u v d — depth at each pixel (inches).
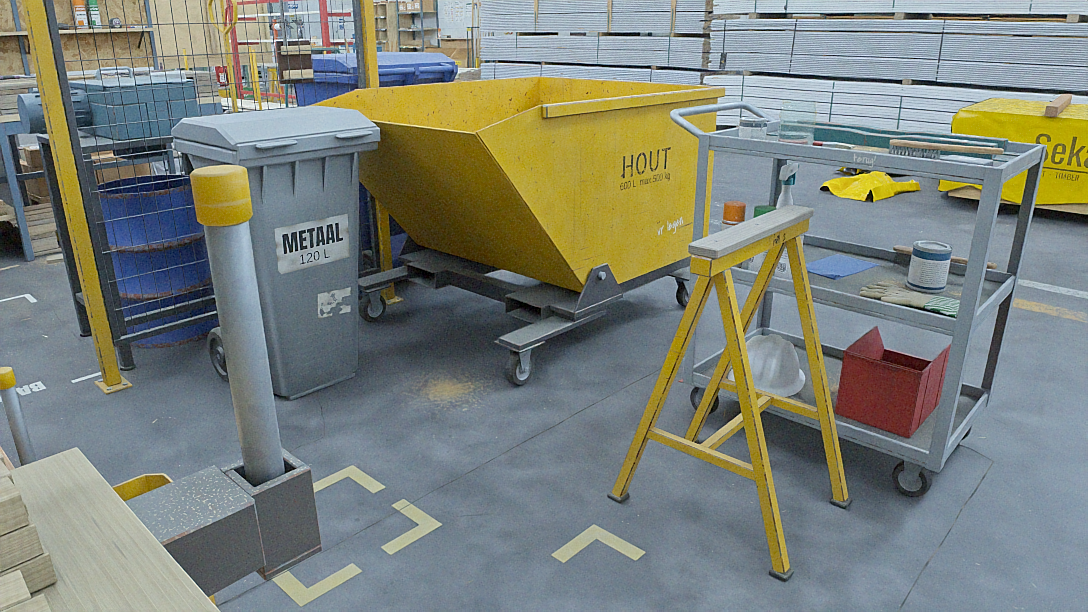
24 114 99.65
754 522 73.69
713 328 121.51
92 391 100.57
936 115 288.67
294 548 19.48
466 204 102.36
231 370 17.80
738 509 75.74
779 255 73.60
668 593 64.43
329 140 88.42
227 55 197.38
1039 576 65.40
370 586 65.32
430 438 89.24
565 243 99.19
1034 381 102.46
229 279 16.92
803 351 99.17
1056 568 66.32
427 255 129.40
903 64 294.02
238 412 18.21
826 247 94.72
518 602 63.51
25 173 185.72
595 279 104.93
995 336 83.86
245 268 17.08
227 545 17.60
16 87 149.53
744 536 71.66
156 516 17.26
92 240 95.75
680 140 113.53
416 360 110.20
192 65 378.04
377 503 76.93
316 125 88.87
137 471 82.19
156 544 15.04
